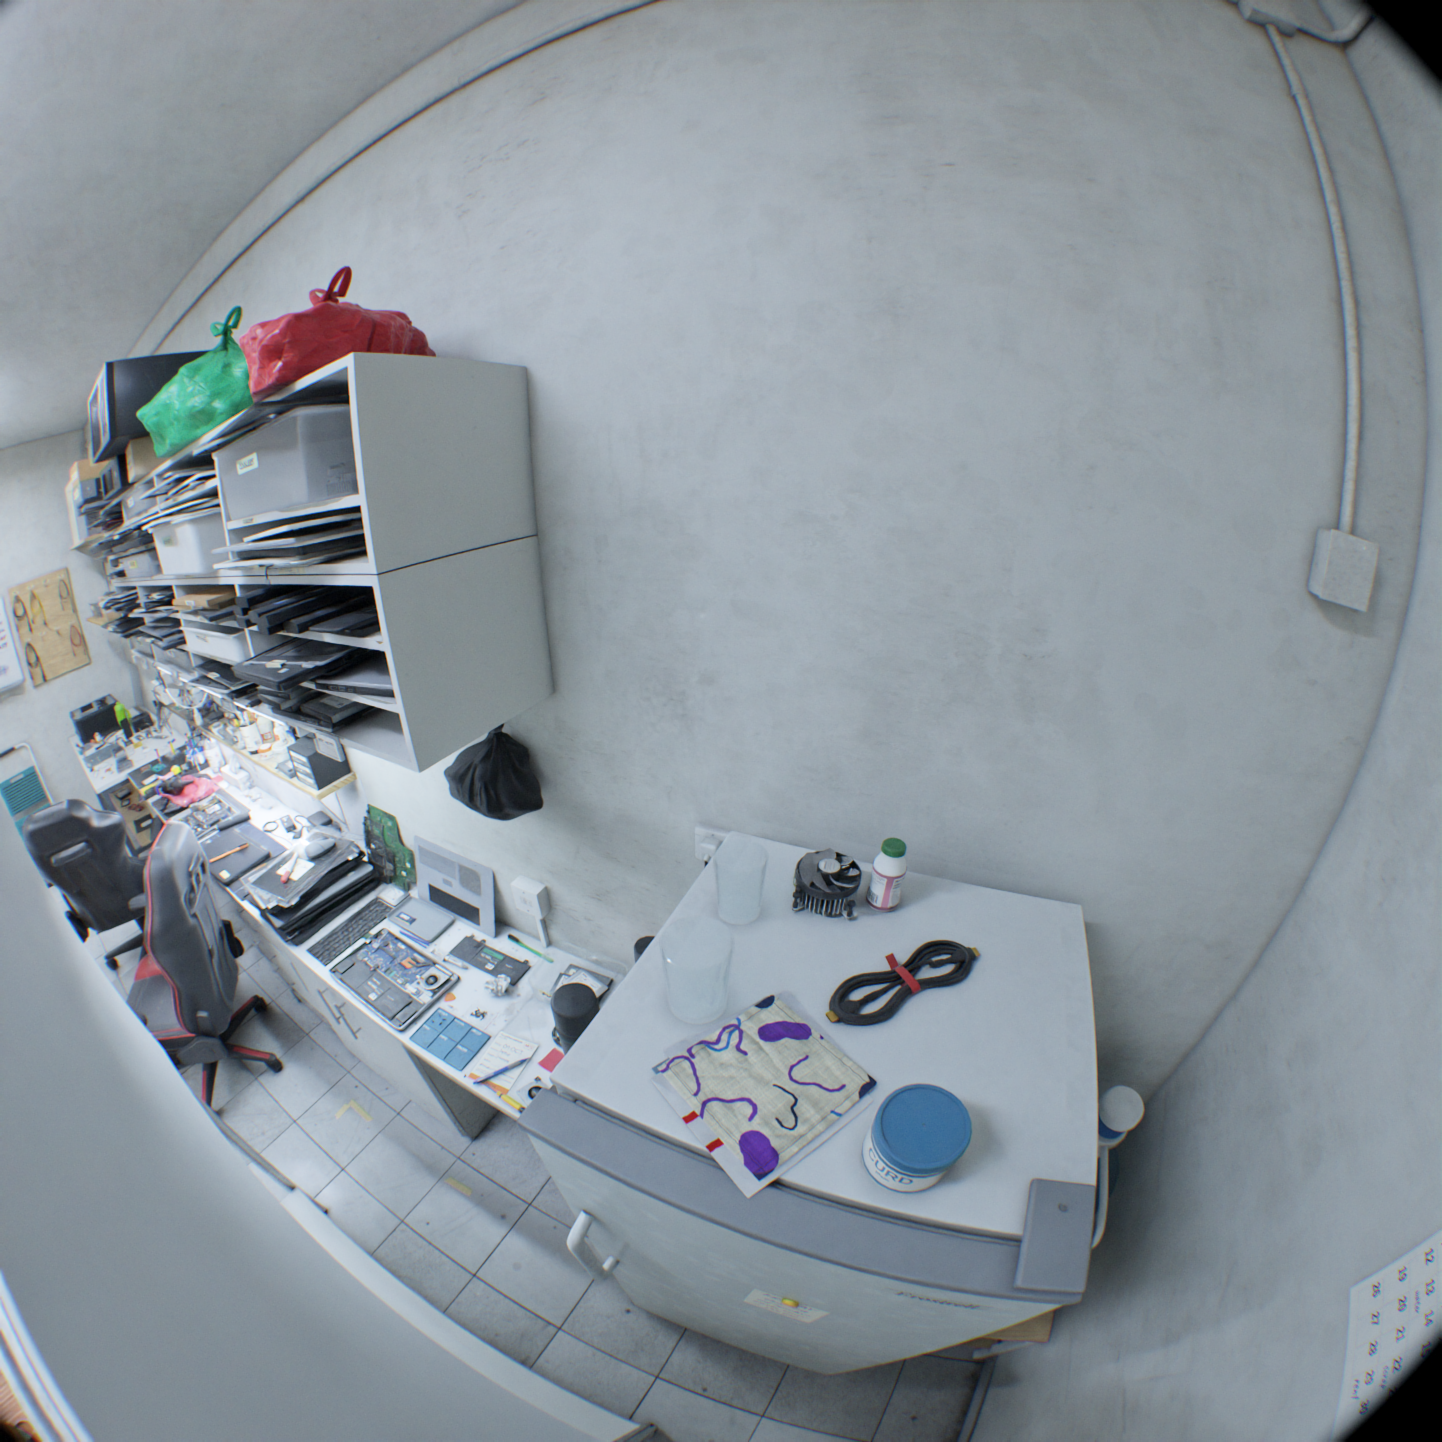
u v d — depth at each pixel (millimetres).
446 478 748
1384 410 287
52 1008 282
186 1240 185
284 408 614
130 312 1254
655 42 493
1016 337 527
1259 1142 406
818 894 713
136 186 603
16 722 2307
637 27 485
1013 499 611
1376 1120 205
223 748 2301
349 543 744
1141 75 257
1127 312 446
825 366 648
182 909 1246
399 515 691
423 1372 282
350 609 848
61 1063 220
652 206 637
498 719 947
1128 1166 742
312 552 728
